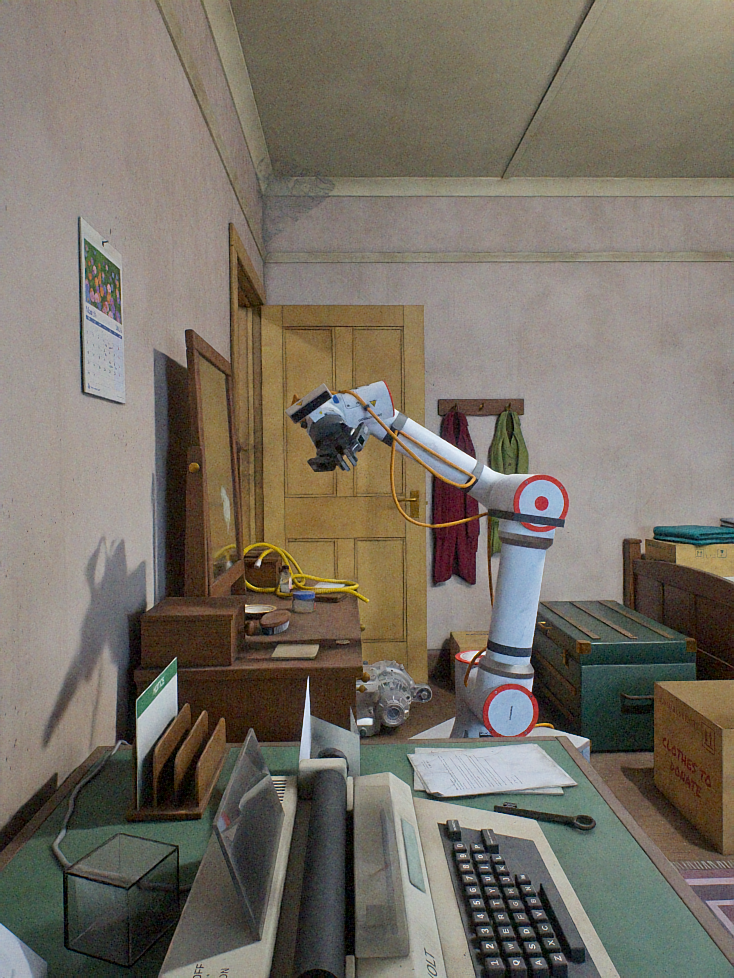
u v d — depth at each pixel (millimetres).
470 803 943
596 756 2755
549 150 3434
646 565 3605
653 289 3854
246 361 3652
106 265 1299
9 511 929
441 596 3848
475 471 1524
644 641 2785
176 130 1872
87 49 1230
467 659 1550
